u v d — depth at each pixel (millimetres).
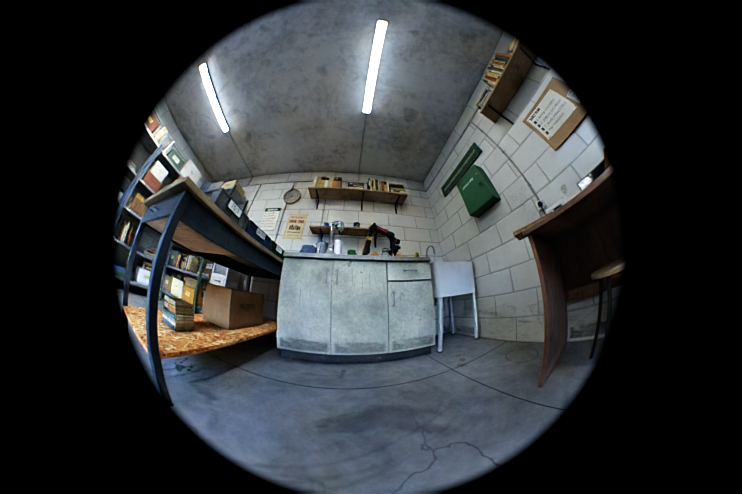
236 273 1271
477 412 199
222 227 463
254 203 1856
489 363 516
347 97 1120
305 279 1016
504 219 920
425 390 462
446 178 1791
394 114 1349
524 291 674
